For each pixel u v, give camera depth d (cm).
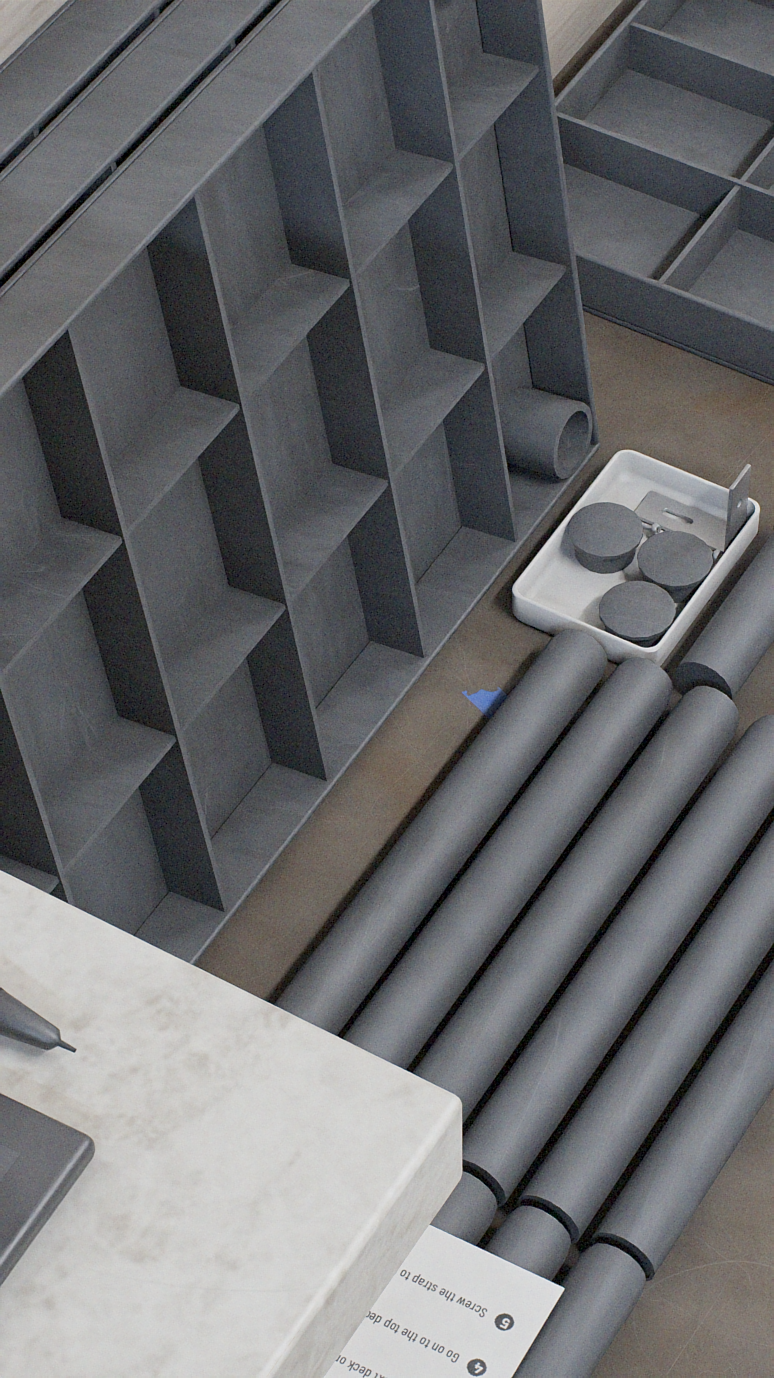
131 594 184.2
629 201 242.7
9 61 184.2
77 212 176.2
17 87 182.3
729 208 237.3
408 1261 183.3
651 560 217.5
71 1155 85.3
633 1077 190.7
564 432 225.3
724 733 208.0
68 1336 83.1
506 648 216.5
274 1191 85.7
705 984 194.8
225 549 197.4
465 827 203.0
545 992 196.1
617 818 202.6
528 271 216.1
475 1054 192.2
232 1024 88.9
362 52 195.2
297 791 208.1
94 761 191.2
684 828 202.5
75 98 190.1
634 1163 191.7
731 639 211.5
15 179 177.8
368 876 205.1
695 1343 184.3
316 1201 85.4
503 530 220.6
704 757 206.6
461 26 203.9
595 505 220.8
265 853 204.9
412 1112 87.1
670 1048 192.2
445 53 203.2
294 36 184.5
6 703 176.0
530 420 221.5
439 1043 193.0
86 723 190.9
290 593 198.5
